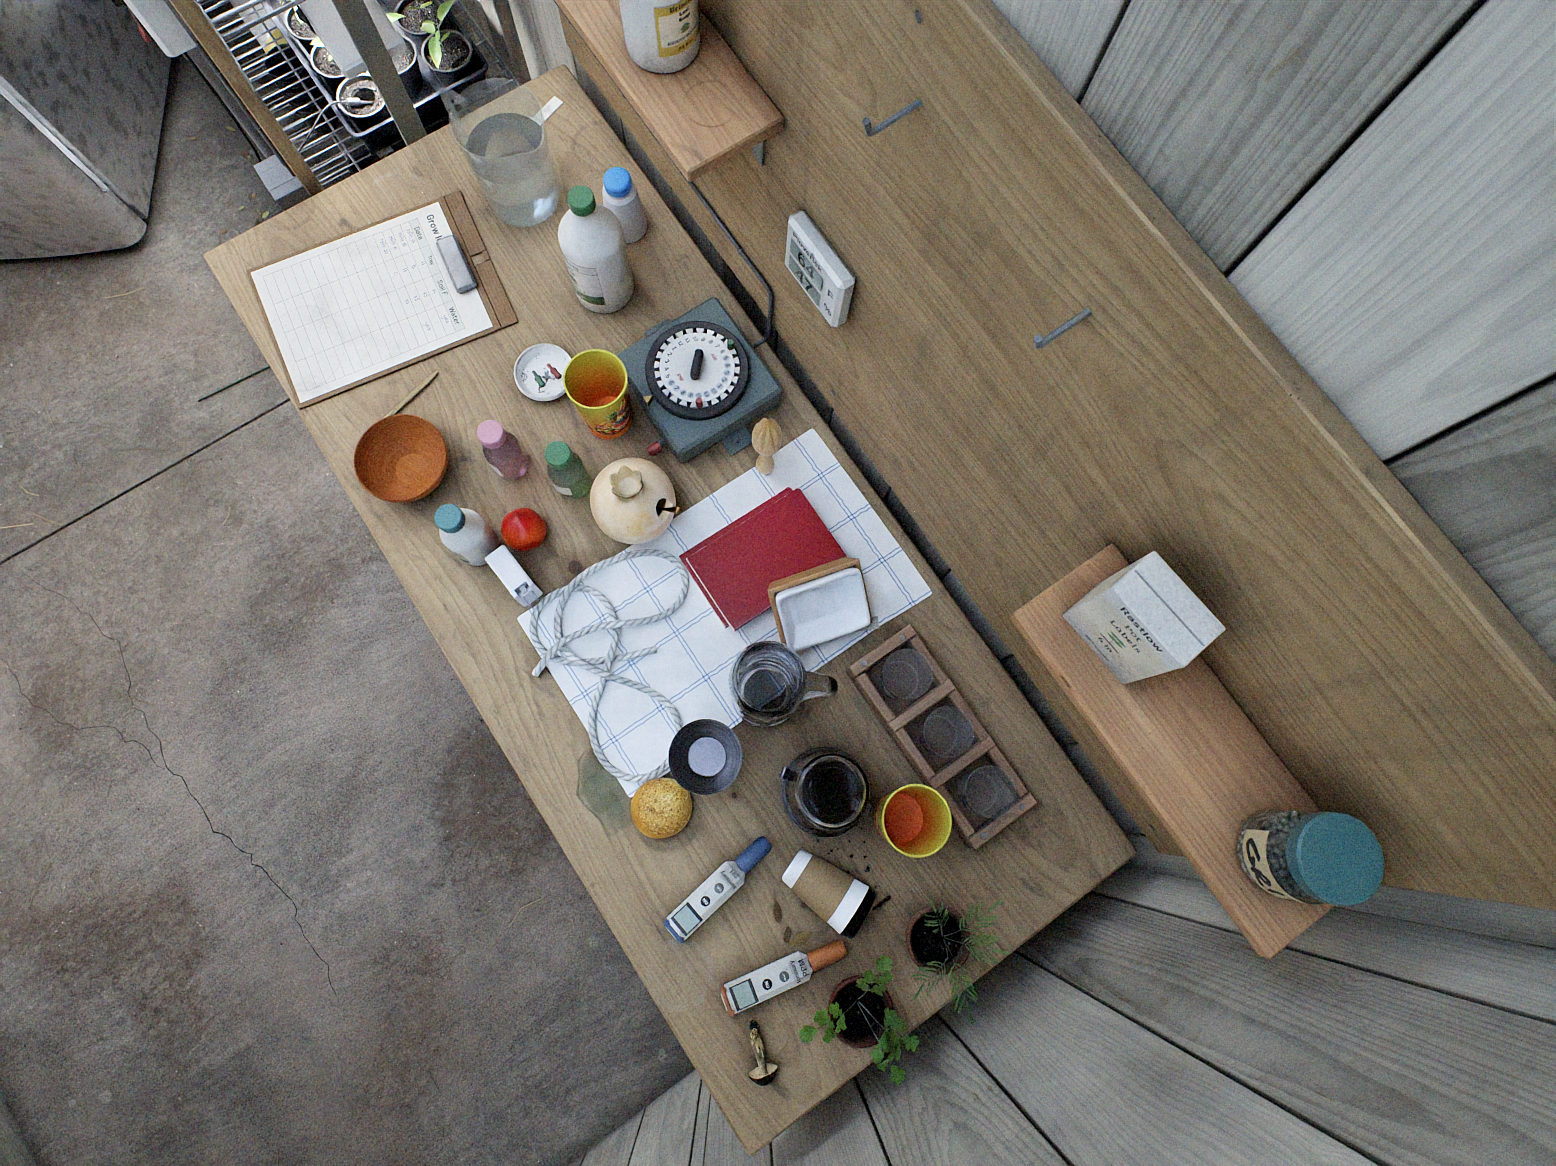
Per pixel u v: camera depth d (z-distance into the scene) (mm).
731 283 1400
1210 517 664
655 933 1143
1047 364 736
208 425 2187
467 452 1277
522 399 1299
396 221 1350
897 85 698
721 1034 1119
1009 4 577
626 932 1142
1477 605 506
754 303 1358
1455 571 510
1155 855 1207
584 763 1187
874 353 1026
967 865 1177
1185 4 471
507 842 1997
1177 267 553
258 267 1325
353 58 1489
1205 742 766
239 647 2070
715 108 888
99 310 2243
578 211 1138
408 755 2031
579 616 1229
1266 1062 725
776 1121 1100
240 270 1327
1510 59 362
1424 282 444
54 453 2156
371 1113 1866
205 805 1990
